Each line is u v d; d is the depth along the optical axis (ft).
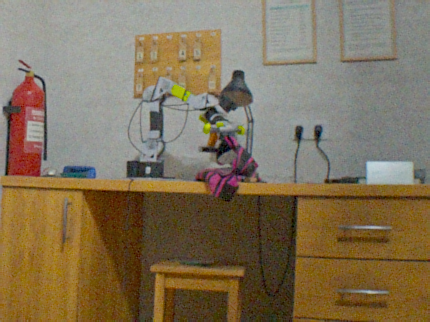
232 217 9.388
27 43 10.826
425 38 8.379
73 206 8.306
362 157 8.601
